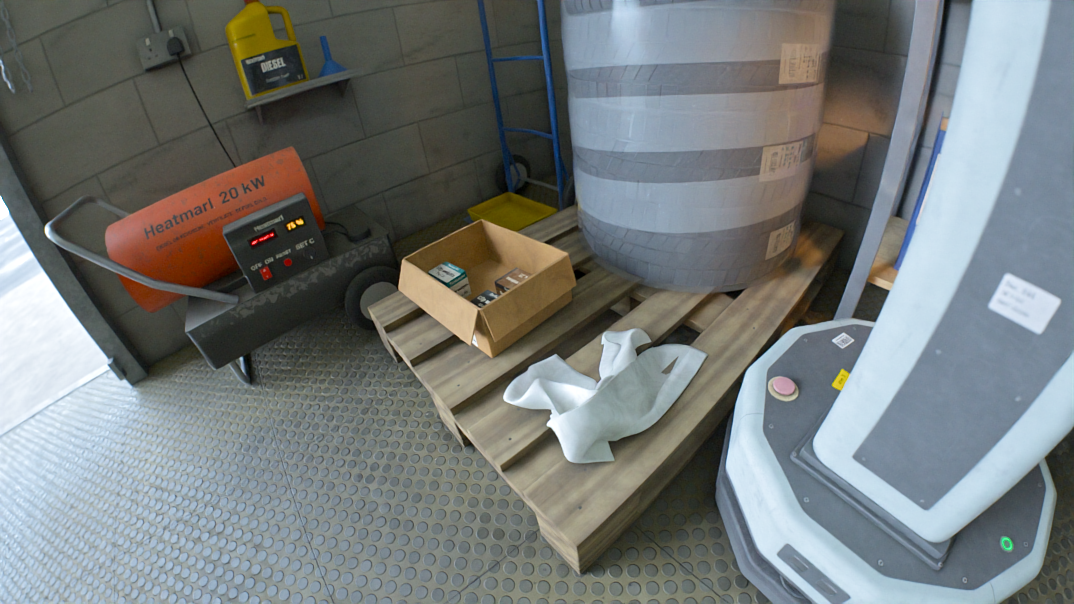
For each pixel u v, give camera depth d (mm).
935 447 281
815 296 1046
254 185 913
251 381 1034
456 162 1697
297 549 633
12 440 833
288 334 1204
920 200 627
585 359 787
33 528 585
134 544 606
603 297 943
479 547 633
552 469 600
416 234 1687
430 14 1349
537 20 1648
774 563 423
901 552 319
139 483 741
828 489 405
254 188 912
